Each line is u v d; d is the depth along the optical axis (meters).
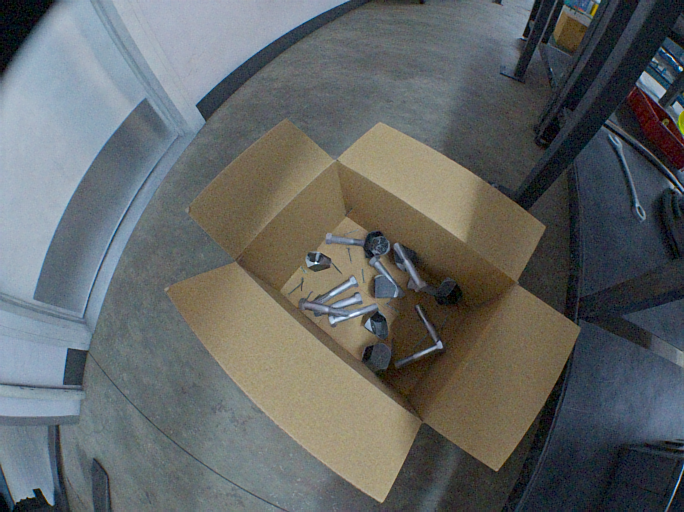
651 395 0.302
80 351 0.480
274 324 0.322
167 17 0.304
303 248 0.547
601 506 0.234
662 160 0.514
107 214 0.572
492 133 0.730
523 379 0.305
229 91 0.800
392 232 0.528
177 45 0.430
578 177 0.441
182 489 0.424
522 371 0.309
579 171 0.445
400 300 0.571
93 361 0.508
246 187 0.374
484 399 0.306
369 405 0.296
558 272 0.593
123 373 0.508
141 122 0.549
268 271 0.483
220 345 0.256
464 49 0.942
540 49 0.728
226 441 0.478
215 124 0.766
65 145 0.284
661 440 0.266
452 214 0.389
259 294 0.348
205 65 0.603
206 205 0.351
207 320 0.270
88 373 0.494
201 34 0.481
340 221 0.613
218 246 0.614
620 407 0.304
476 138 0.719
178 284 0.281
